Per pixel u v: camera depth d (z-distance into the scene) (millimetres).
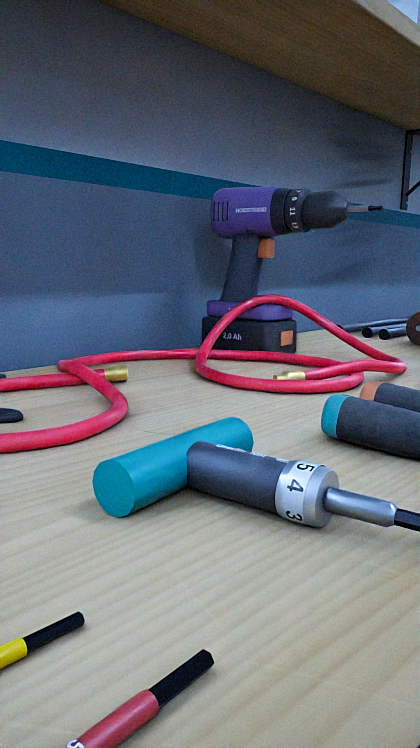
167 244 791
